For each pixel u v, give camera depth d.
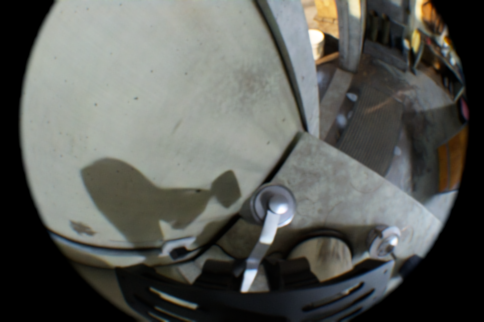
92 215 0.071
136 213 0.125
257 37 0.145
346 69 1.196
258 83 0.183
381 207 0.180
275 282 0.061
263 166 0.324
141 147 0.109
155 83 0.097
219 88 0.145
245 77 0.163
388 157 0.738
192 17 0.090
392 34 0.781
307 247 0.185
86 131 0.063
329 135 1.109
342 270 0.084
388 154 0.748
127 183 0.107
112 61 0.064
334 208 0.247
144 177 0.121
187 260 0.323
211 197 0.230
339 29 0.861
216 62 0.128
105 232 0.087
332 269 0.093
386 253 0.074
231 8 0.107
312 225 0.253
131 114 0.092
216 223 0.309
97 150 0.075
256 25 0.136
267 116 0.235
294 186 0.318
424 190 0.346
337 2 0.637
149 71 0.089
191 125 0.141
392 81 0.891
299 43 0.178
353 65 1.083
